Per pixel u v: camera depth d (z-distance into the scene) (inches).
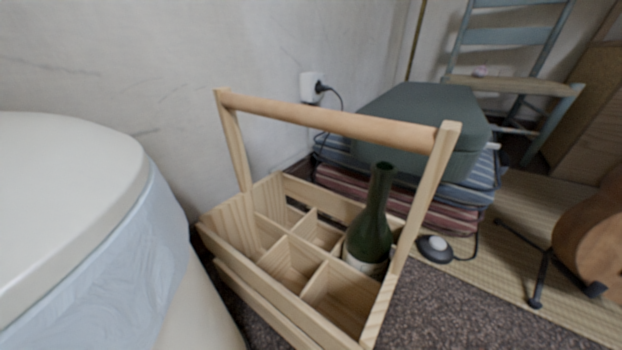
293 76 19.97
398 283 15.34
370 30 30.70
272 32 16.37
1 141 3.03
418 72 46.30
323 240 17.97
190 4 11.33
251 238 16.12
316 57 22.01
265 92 17.69
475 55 39.81
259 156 19.53
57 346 2.31
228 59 14.08
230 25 13.48
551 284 15.13
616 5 28.09
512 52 36.94
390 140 6.18
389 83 47.29
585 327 12.79
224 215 13.08
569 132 27.83
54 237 2.42
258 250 17.34
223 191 17.27
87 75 9.04
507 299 14.22
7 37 7.23
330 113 7.17
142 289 3.54
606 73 24.92
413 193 19.35
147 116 11.30
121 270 3.09
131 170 3.81
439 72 44.18
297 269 15.41
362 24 28.10
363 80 34.36
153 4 10.09
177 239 4.72
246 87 15.96
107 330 2.86
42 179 2.71
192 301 5.39
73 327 2.45
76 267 2.61
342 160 20.73
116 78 9.83
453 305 14.04
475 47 39.28
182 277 4.71
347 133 6.97
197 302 5.67
